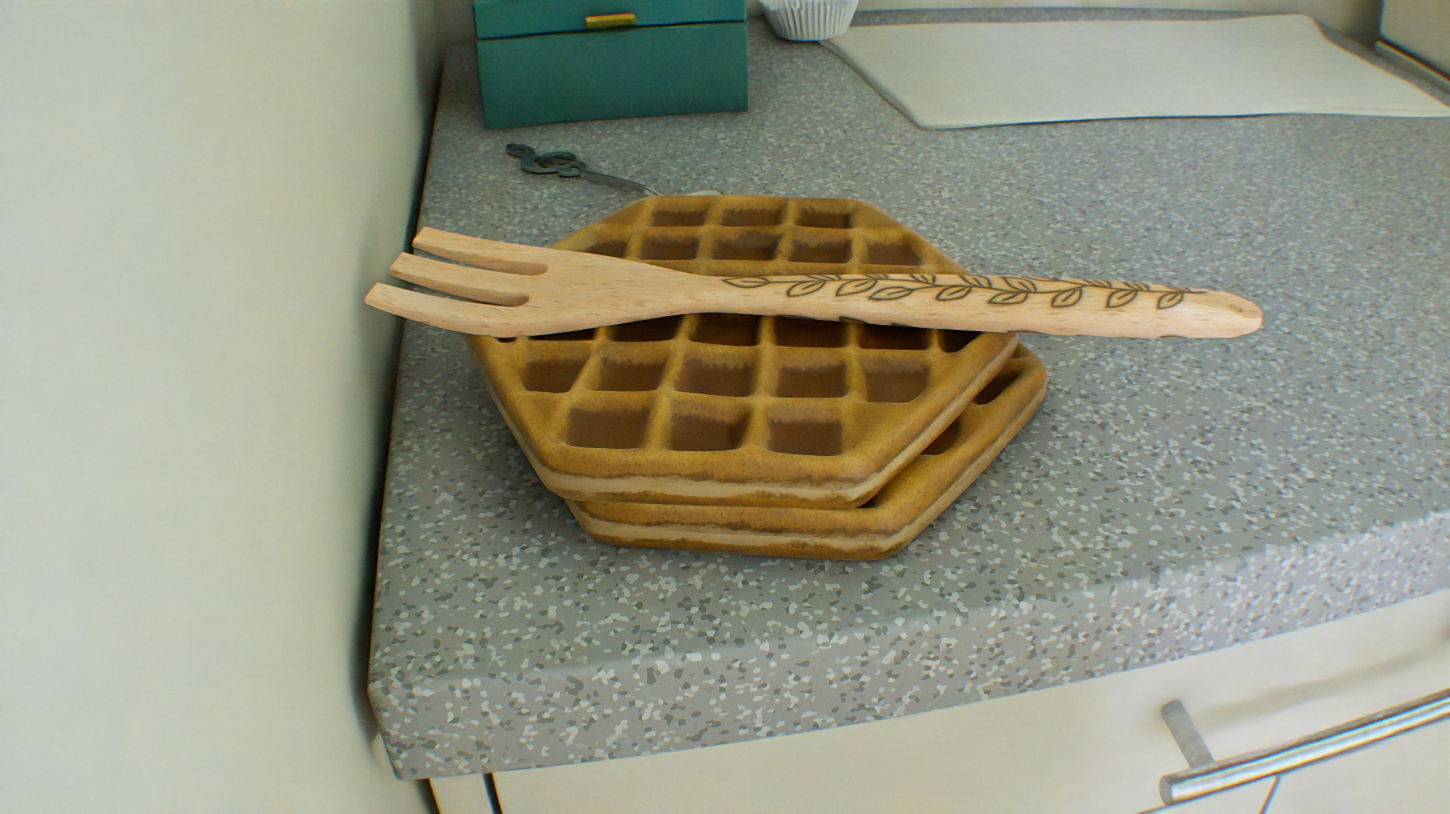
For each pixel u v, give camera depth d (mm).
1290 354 434
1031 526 354
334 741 281
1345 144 636
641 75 646
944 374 361
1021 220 537
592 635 320
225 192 239
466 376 433
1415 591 365
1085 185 572
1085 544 346
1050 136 629
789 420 352
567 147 625
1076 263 500
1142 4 886
